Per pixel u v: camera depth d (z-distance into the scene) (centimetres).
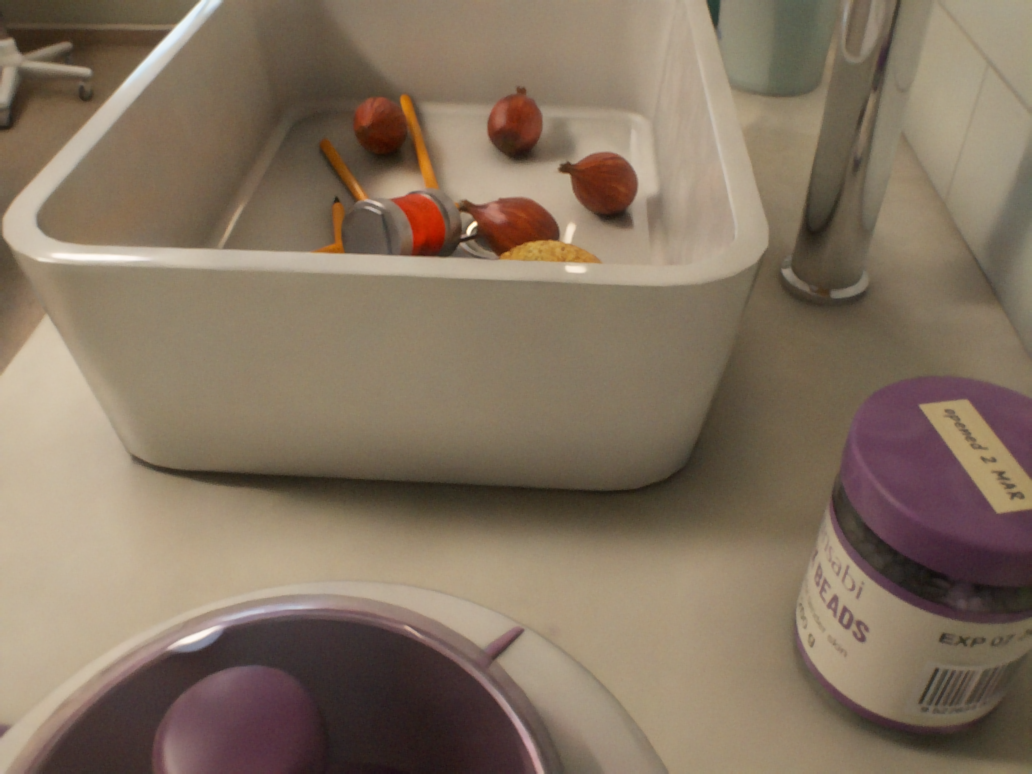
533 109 63.7
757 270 37.6
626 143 66.7
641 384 38.7
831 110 50.1
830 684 34.9
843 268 54.7
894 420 31.8
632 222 58.5
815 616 34.7
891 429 31.4
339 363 38.9
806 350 52.5
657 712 35.6
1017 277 53.8
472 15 67.1
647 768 21.8
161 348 38.9
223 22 59.0
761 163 69.4
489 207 53.2
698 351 38.0
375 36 68.4
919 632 30.7
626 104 69.6
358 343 38.0
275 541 41.9
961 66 62.7
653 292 35.2
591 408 39.8
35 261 36.5
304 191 61.3
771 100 78.0
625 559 41.2
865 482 30.0
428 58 69.0
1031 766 33.9
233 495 44.0
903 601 30.4
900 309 55.5
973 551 27.9
